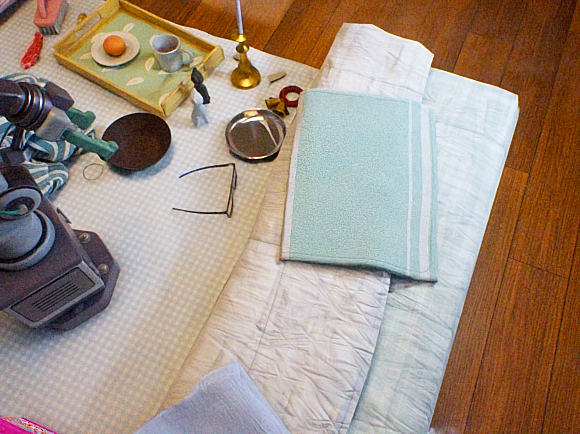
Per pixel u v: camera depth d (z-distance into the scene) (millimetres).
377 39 1307
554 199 1831
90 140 796
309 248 1010
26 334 1076
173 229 1194
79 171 1274
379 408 932
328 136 1135
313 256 1003
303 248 1009
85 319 1080
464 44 2211
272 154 1278
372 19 2294
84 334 1075
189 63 1408
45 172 1208
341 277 1004
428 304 1029
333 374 898
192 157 1292
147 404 1006
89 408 1001
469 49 2197
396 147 1137
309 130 1135
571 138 1961
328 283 994
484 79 2113
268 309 953
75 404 1008
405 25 2273
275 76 1415
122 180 1260
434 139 1183
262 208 1079
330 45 2218
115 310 1099
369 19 2294
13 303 895
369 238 1024
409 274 1036
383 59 1274
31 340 1069
